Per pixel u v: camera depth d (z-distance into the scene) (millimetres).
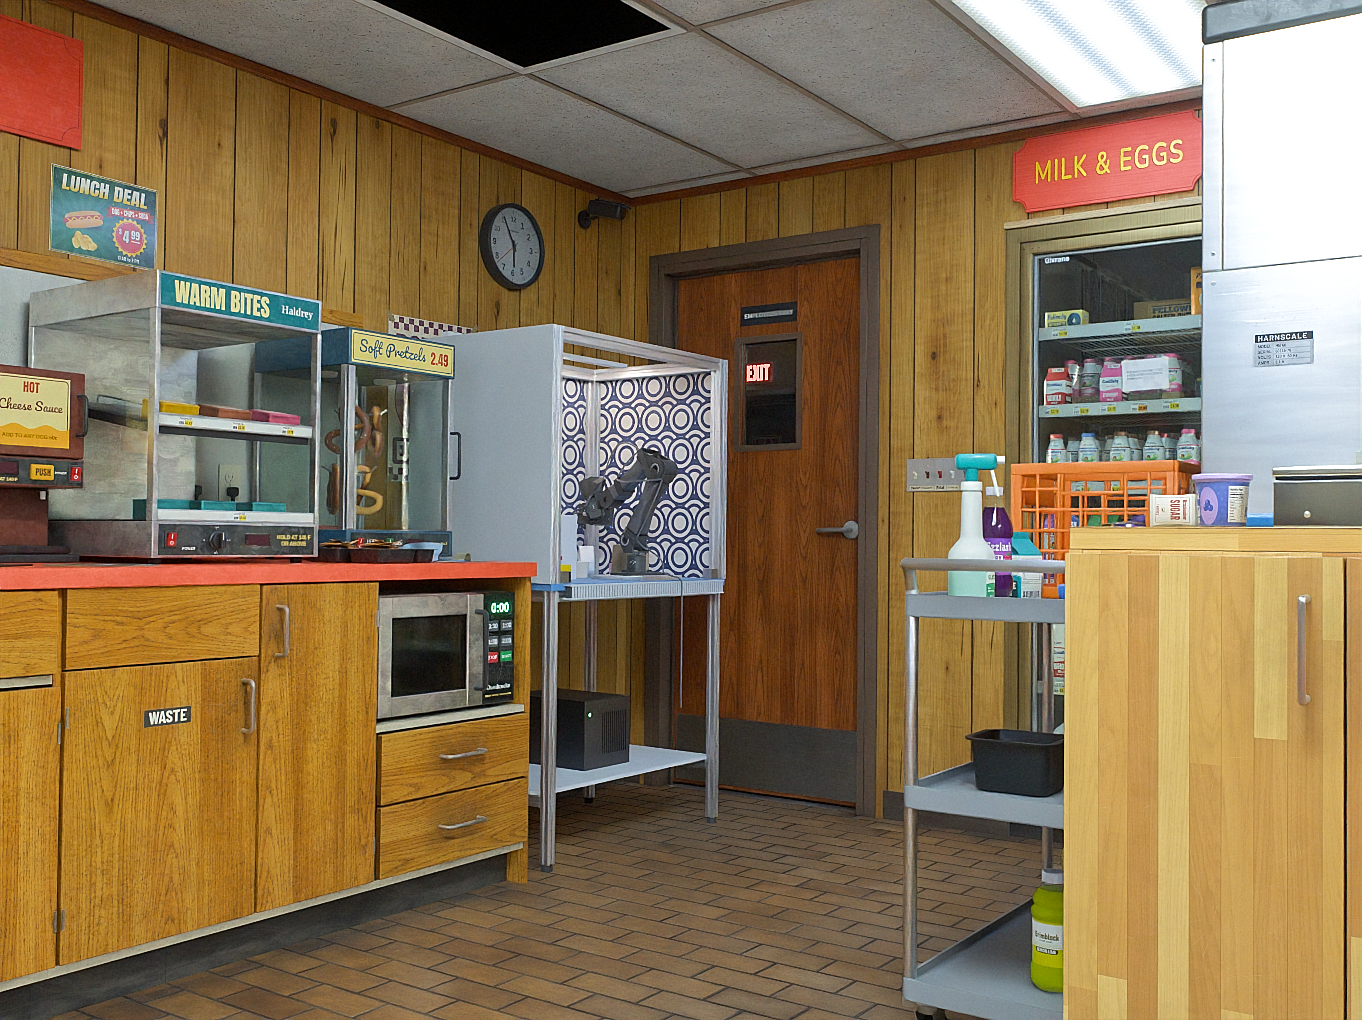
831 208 4788
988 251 4438
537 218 4855
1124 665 1706
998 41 3588
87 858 2611
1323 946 1564
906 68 3831
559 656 4948
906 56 3736
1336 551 1583
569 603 4997
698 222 5125
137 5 3433
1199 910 1646
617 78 3939
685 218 5161
